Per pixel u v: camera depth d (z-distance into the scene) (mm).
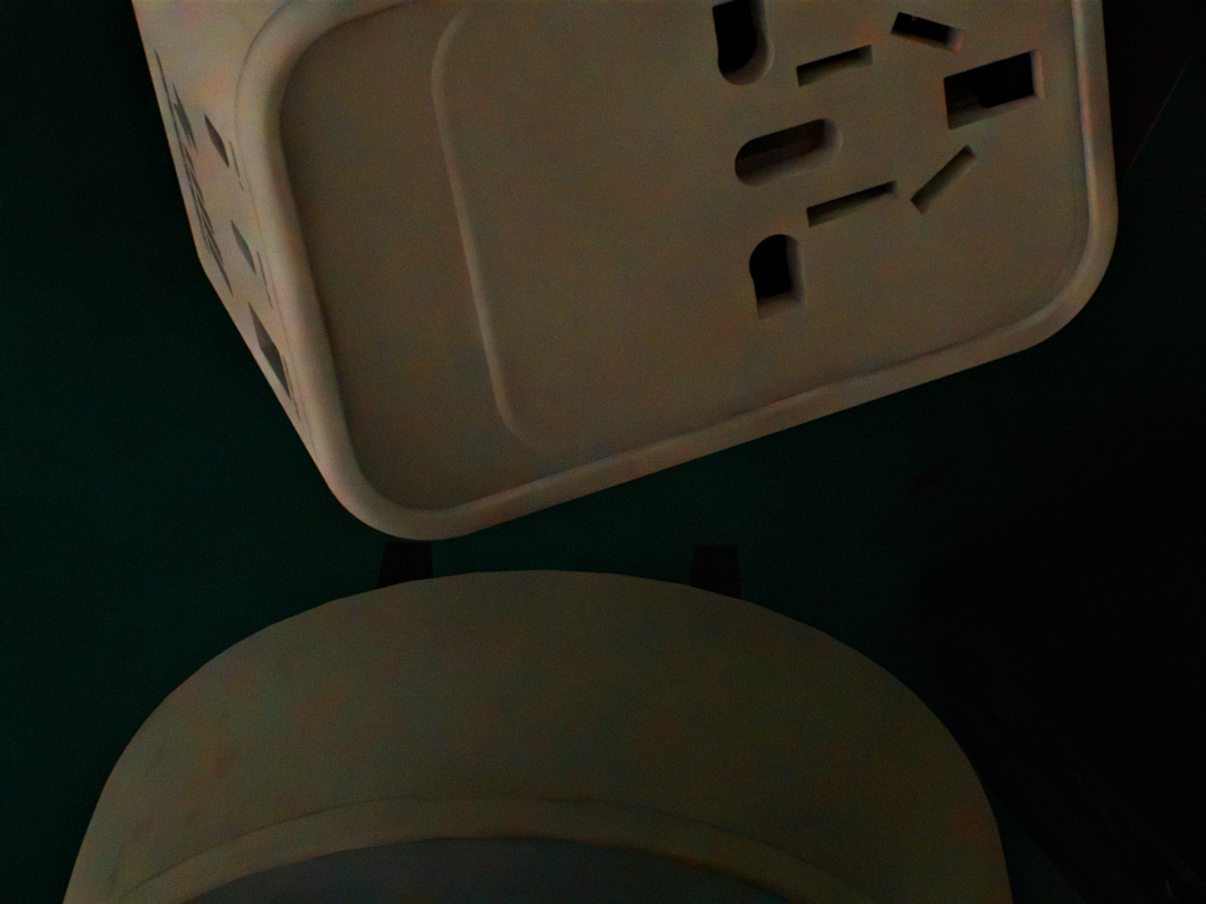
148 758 211
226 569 320
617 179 229
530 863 162
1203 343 356
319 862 165
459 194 225
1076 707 324
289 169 219
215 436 313
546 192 228
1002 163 242
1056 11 237
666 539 340
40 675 318
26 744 321
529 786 190
